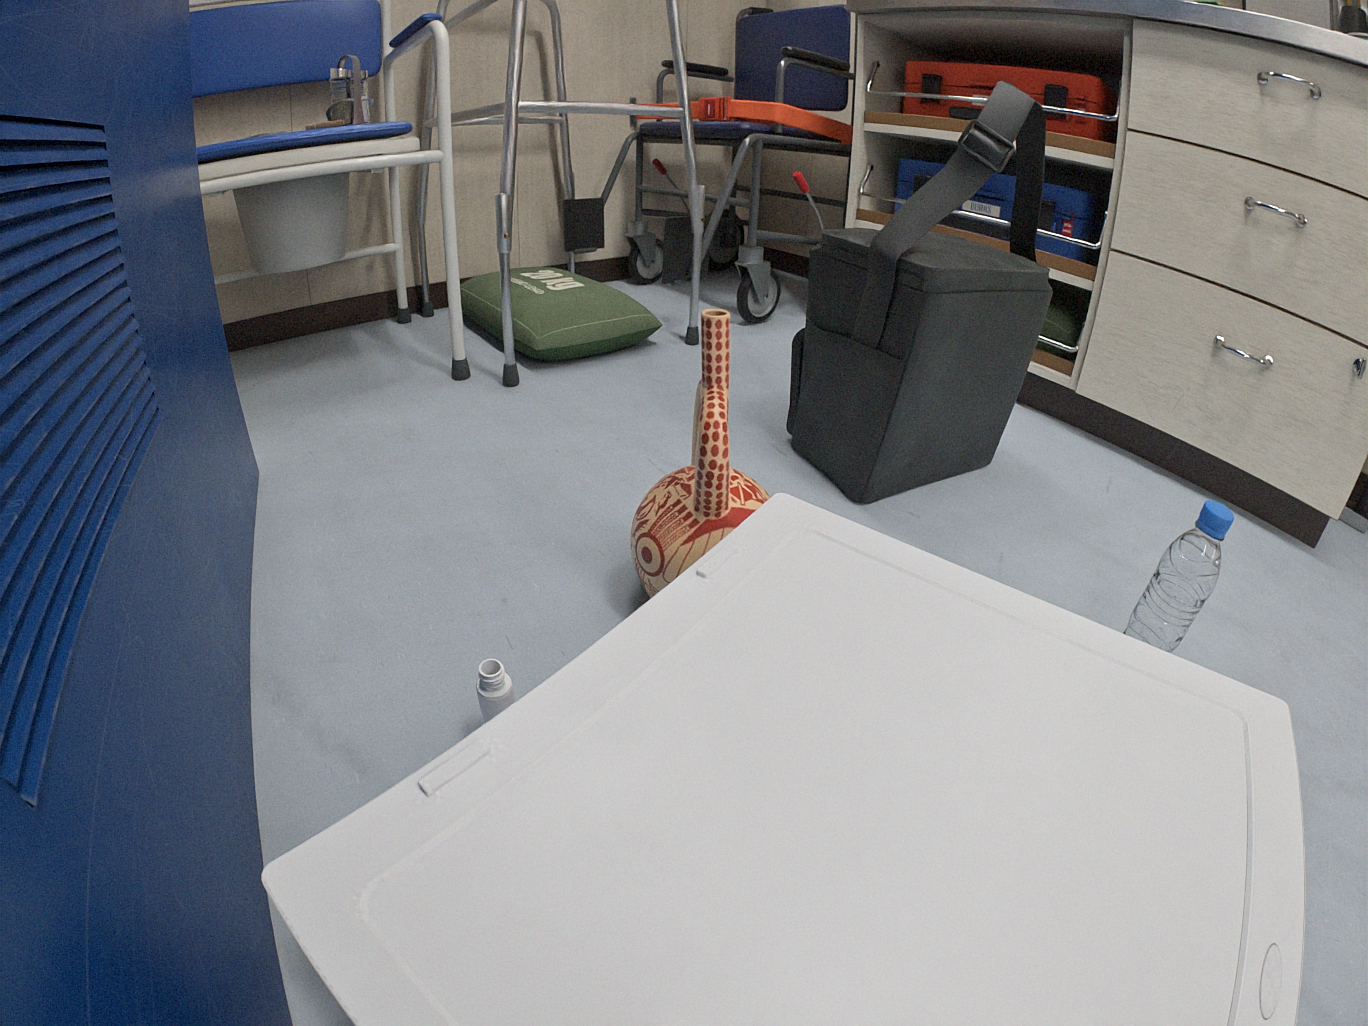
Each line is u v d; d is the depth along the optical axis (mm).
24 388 182
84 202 288
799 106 1506
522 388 1084
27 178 186
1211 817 159
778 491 777
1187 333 675
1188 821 164
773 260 2080
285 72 1051
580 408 1008
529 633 551
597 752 264
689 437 916
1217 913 113
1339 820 176
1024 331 678
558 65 1394
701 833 222
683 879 202
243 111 1105
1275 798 146
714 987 156
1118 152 714
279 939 259
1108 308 798
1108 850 170
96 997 85
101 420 266
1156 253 694
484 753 256
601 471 825
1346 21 354
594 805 237
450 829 220
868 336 681
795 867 202
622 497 767
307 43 1048
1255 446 590
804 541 416
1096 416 902
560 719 280
